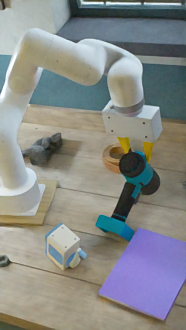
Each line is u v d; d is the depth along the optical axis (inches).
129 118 49.47
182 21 58.76
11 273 53.56
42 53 45.82
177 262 50.21
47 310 49.38
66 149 67.27
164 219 55.22
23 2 61.30
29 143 69.71
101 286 50.30
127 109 48.18
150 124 48.54
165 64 58.78
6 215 59.47
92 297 49.54
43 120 71.47
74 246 50.57
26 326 49.77
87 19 63.64
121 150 64.45
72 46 46.22
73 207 59.09
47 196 60.58
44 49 45.71
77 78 46.74
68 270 52.48
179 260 50.34
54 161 65.88
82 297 49.75
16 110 56.02
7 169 55.97
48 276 52.39
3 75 70.38
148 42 56.64
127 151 53.92
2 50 67.54
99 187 60.76
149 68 60.01
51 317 48.72
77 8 64.31
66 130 70.37
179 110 62.10
